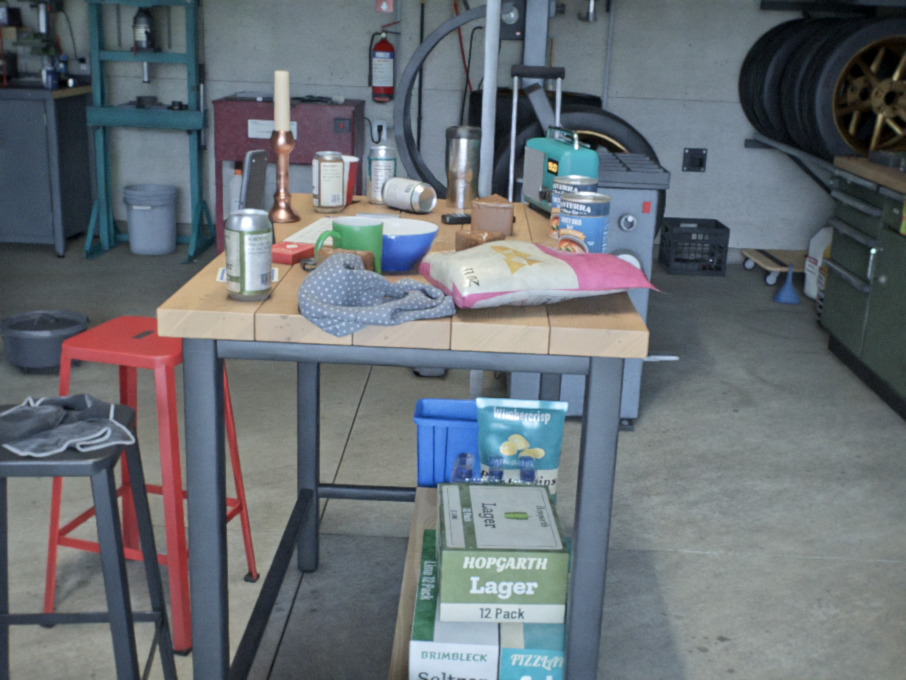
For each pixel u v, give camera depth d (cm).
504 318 150.6
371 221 168.5
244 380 412.0
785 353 475.8
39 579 262.8
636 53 625.4
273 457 341.1
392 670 188.1
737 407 404.3
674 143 639.1
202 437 156.2
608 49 623.3
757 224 651.1
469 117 569.6
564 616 182.6
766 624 255.8
